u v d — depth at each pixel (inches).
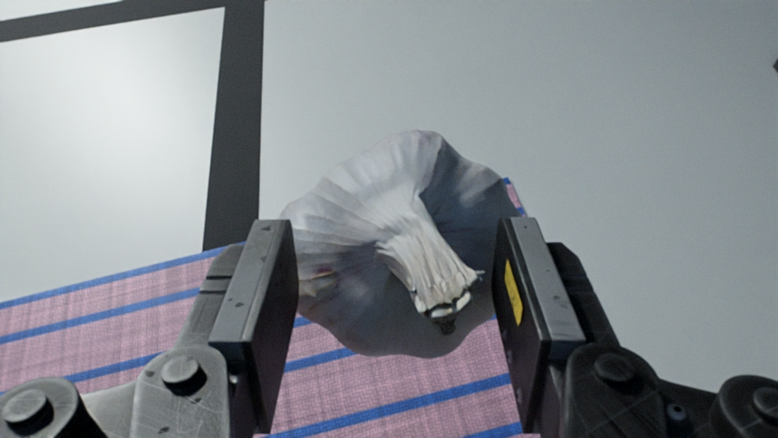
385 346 4.90
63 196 13.51
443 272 3.70
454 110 13.77
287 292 4.31
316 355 10.51
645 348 10.03
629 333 10.22
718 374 9.65
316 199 5.04
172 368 2.92
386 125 13.72
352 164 5.05
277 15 16.67
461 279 3.60
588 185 12.13
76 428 2.78
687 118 12.89
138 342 11.03
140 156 13.99
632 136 12.76
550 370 3.22
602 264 11.04
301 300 4.93
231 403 2.94
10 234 13.02
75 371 10.82
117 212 13.06
